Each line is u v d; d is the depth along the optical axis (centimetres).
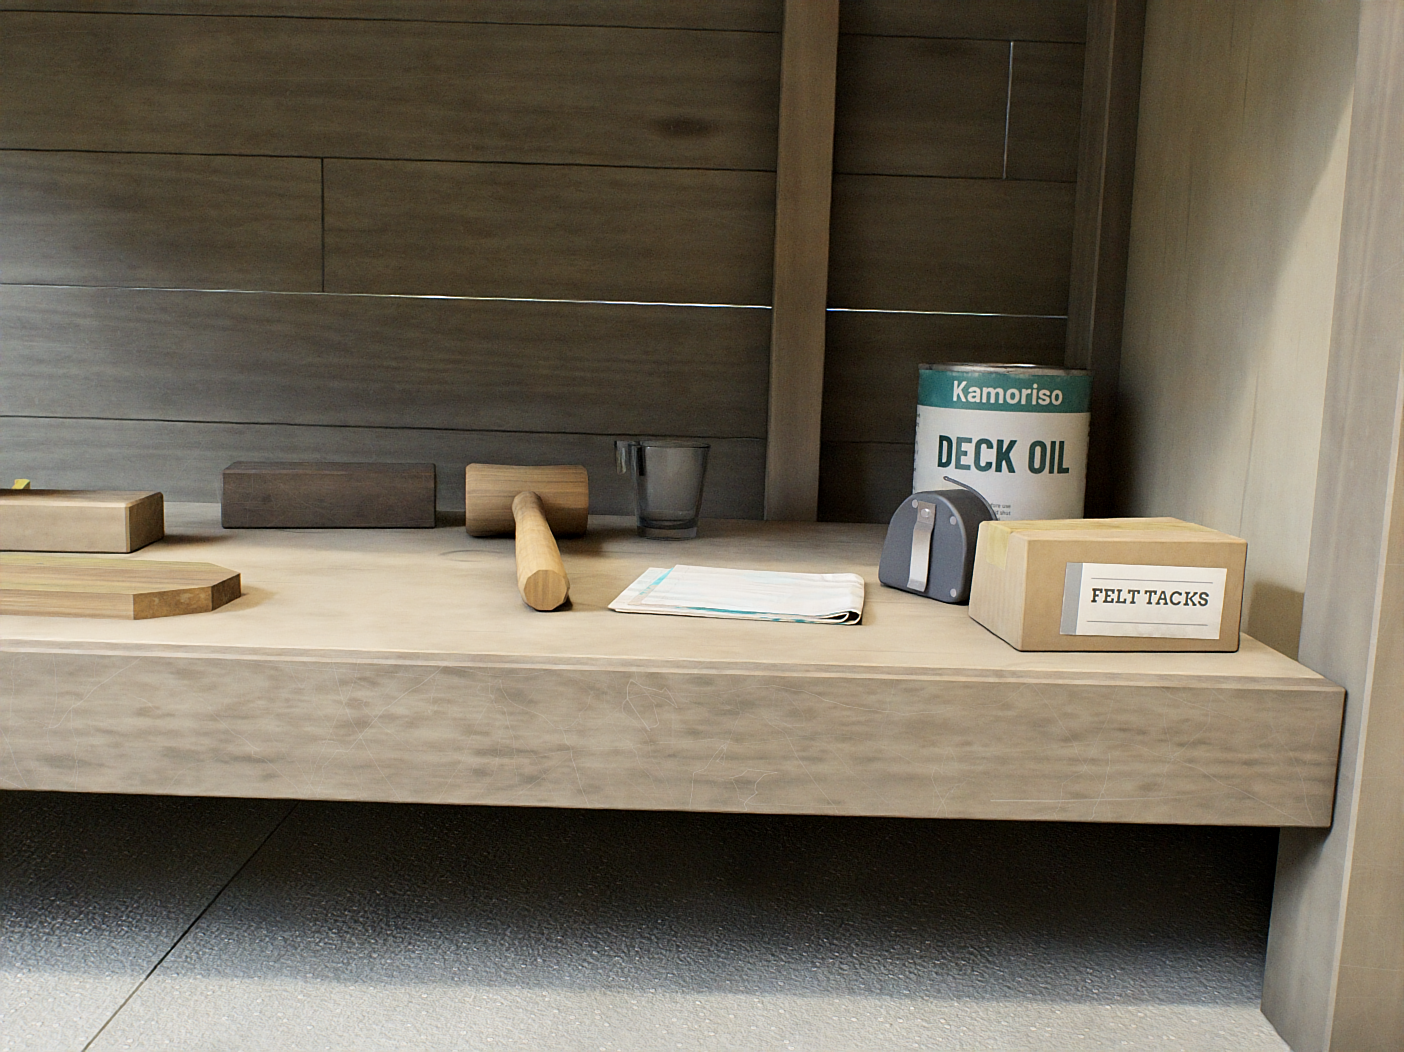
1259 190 76.3
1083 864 86.6
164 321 112.4
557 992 67.5
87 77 109.3
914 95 109.8
